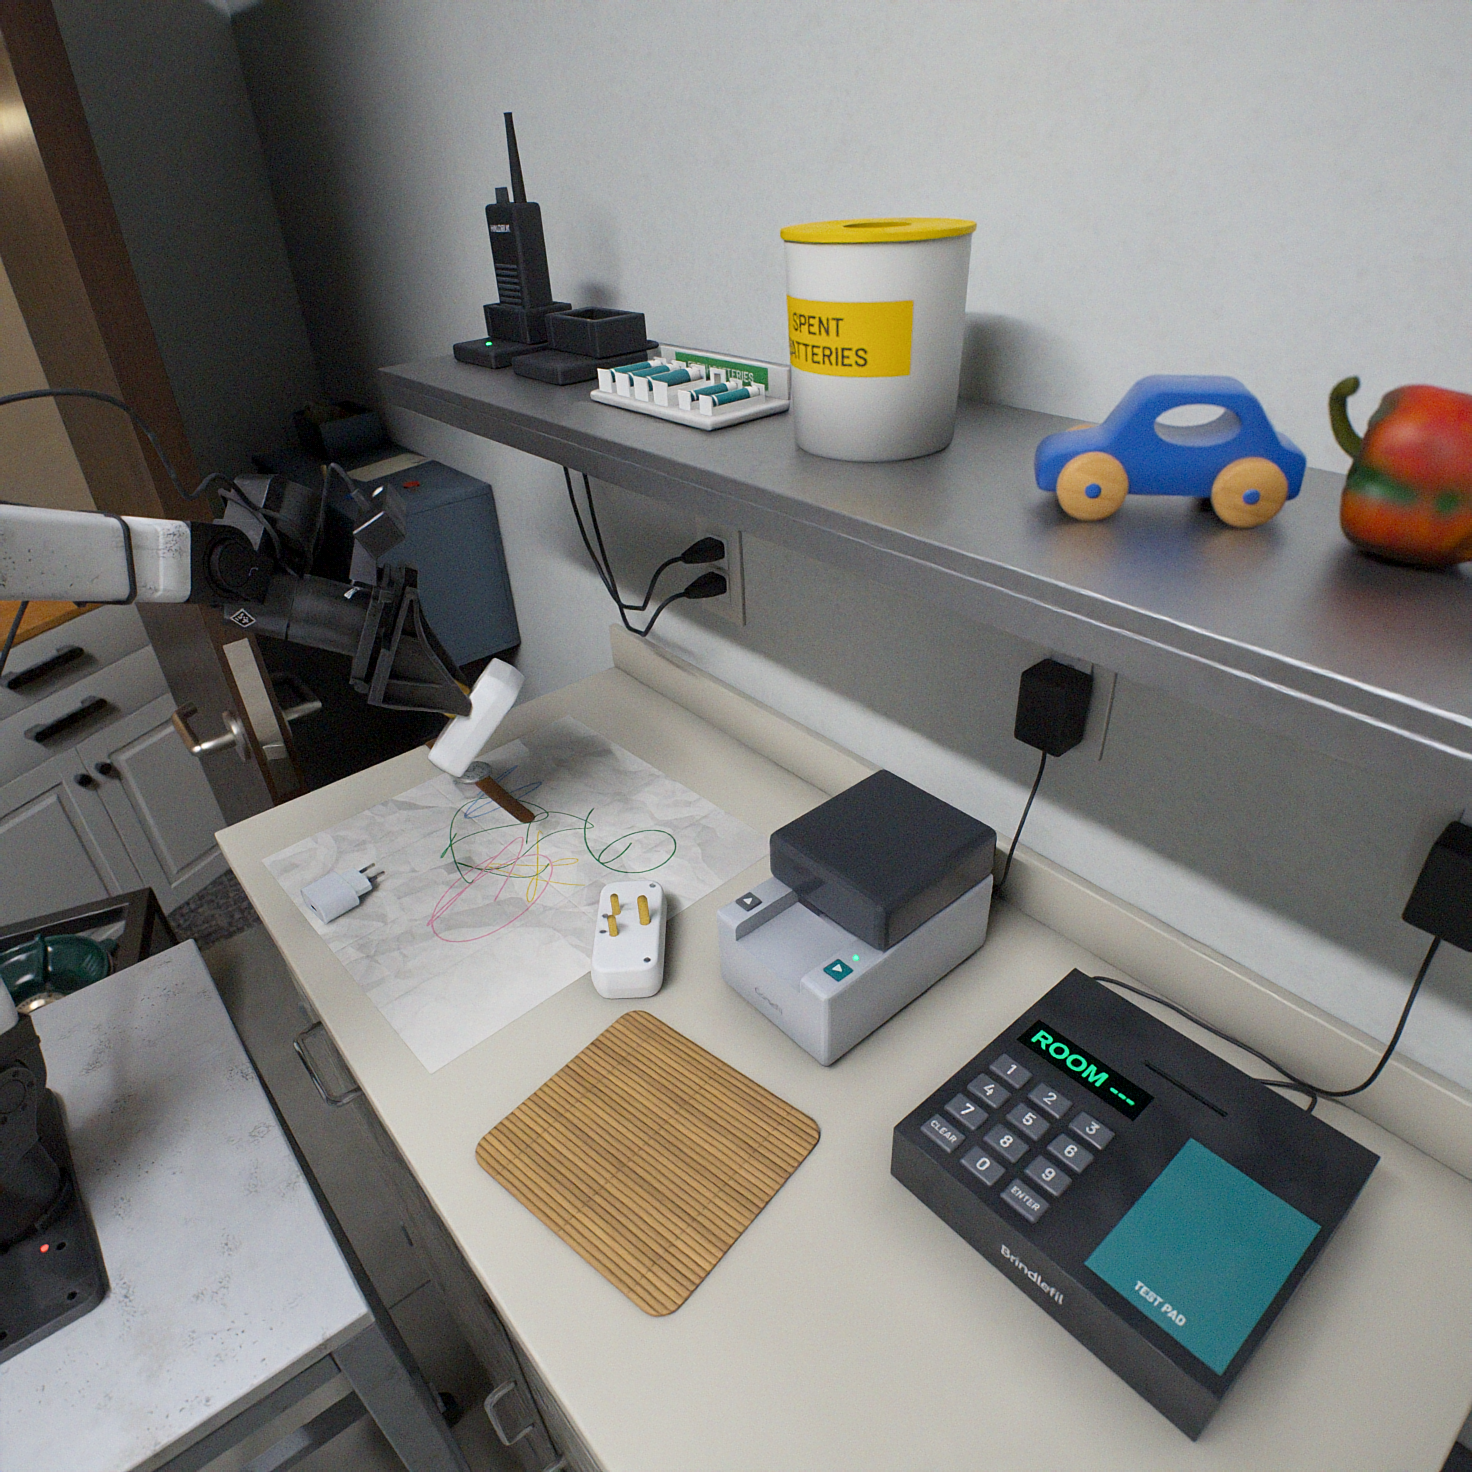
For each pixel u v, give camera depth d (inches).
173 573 24.77
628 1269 22.72
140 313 32.99
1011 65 22.19
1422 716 12.20
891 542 18.56
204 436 67.17
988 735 31.56
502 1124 26.38
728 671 42.33
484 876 35.70
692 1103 26.69
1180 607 14.89
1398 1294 21.05
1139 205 21.26
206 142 60.16
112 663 80.45
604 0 31.88
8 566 20.64
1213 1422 19.19
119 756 82.73
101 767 80.08
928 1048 28.01
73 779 79.00
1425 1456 18.24
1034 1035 25.49
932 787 34.74
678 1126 26.08
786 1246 23.15
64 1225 22.65
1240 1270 19.75
